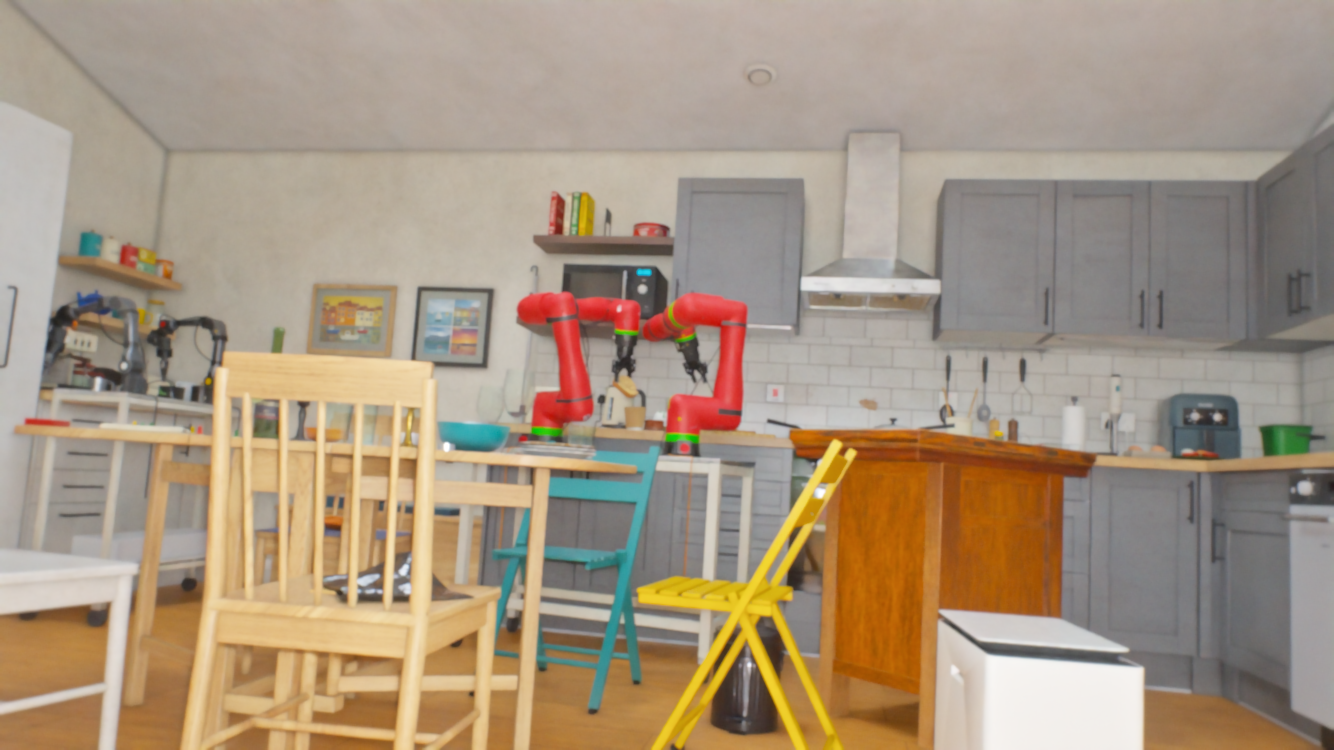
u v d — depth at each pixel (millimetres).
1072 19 3722
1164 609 3650
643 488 3153
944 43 3917
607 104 4530
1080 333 4054
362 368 1565
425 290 4946
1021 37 3840
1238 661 3383
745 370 4614
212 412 4239
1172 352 4282
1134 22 3701
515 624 4044
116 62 4646
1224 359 4240
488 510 4167
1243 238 3984
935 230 4543
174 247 5270
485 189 4980
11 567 1811
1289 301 3558
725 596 2110
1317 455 2819
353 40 4303
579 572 4061
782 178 4365
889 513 2824
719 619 3396
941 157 4579
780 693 2004
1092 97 4119
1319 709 2774
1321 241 3435
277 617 1591
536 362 4818
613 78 4350
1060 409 4337
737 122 4549
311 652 1973
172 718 2436
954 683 1781
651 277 4390
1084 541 3721
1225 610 3511
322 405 1572
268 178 5217
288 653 2119
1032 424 4351
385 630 1569
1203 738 2930
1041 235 4131
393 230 5046
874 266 4226
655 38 4077
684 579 2399
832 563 2956
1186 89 4011
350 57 4416
